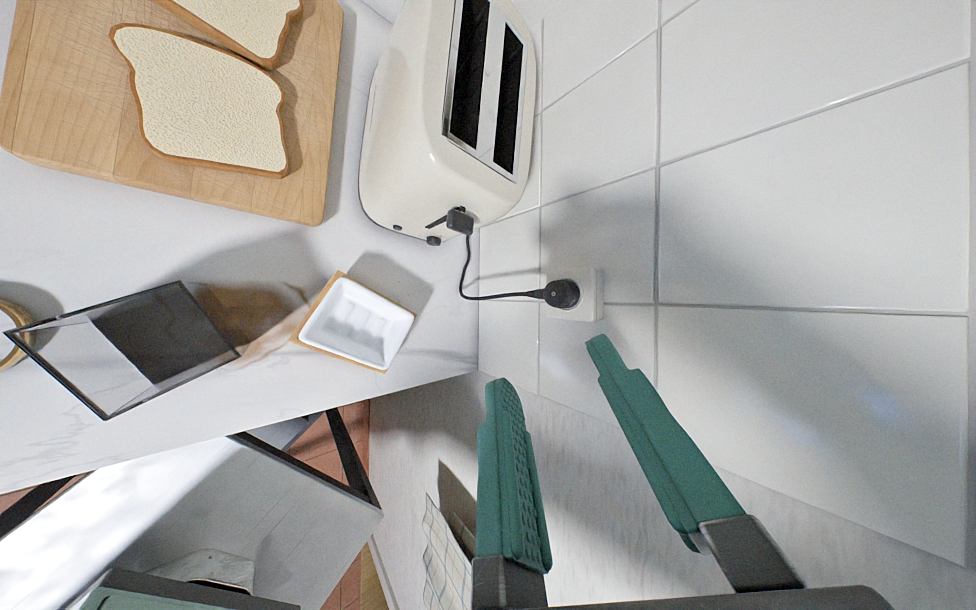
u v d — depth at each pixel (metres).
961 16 0.139
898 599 0.153
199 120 0.218
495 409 0.116
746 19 0.204
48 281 0.189
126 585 0.242
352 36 0.330
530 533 0.086
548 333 0.354
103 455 0.205
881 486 0.155
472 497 0.502
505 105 0.295
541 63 0.371
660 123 0.250
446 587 0.453
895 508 0.152
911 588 0.150
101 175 0.194
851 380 0.164
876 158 0.158
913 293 0.148
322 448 1.065
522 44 0.281
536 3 0.350
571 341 0.326
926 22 0.146
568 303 0.274
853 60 0.165
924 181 0.146
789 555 0.187
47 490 0.485
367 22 0.343
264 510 0.361
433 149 0.204
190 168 0.223
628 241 0.272
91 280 0.201
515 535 0.077
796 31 0.184
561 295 0.268
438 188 0.232
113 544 0.275
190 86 0.215
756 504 0.200
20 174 0.181
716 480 0.060
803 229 0.180
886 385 0.154
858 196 0.163
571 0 0.331
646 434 0.075
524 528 0.085
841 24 0.169
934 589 0.145
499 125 0.300
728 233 0.211
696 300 0.227
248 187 0.249
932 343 0.144
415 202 0.260
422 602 0.677
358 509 0.447
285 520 0.377
